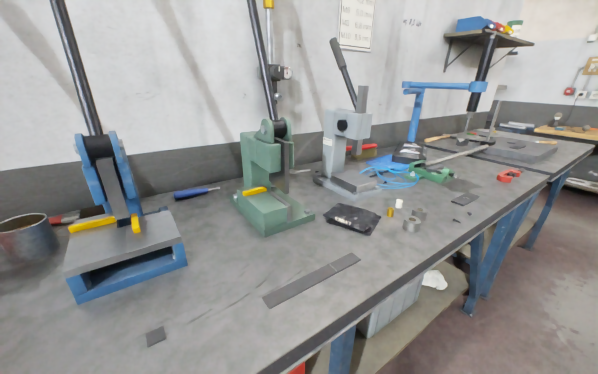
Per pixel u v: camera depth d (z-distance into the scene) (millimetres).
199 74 796
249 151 689
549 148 1371
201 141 872
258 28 579
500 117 3579
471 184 972
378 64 1230
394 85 1352
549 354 1231
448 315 1425
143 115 749
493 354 1226
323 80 1076
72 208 728
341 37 1049
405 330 1095
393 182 968
